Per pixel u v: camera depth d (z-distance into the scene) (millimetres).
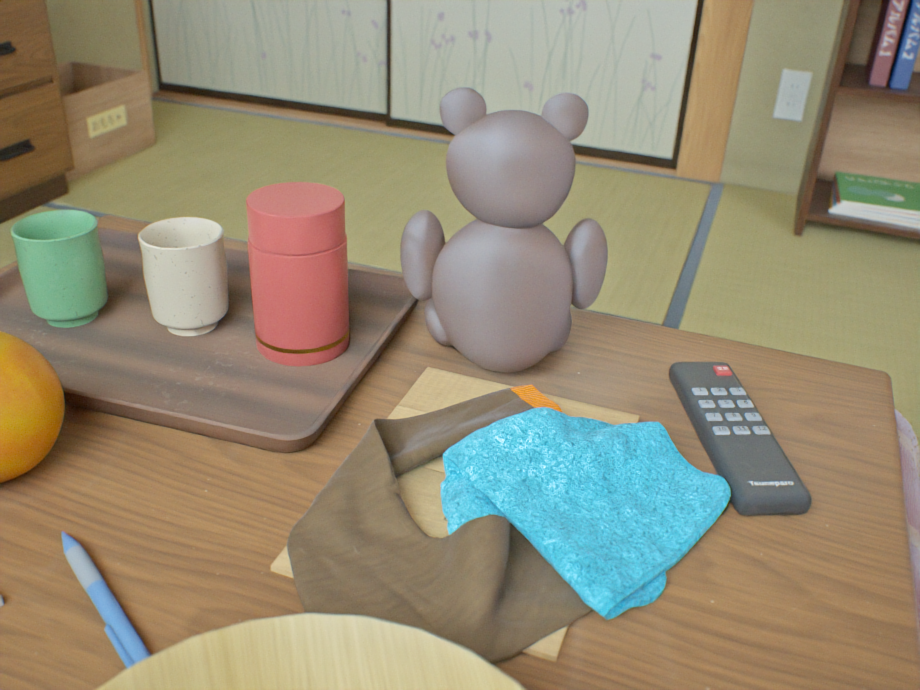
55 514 530
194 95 2830
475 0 2334
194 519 532
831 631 474
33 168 1897
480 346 648
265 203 639
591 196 2183
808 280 1805
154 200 2044
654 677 444
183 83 2814
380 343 688
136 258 839
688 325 1611
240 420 615
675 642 464
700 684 441
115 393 638
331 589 478
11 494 544
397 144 2489
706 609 485
